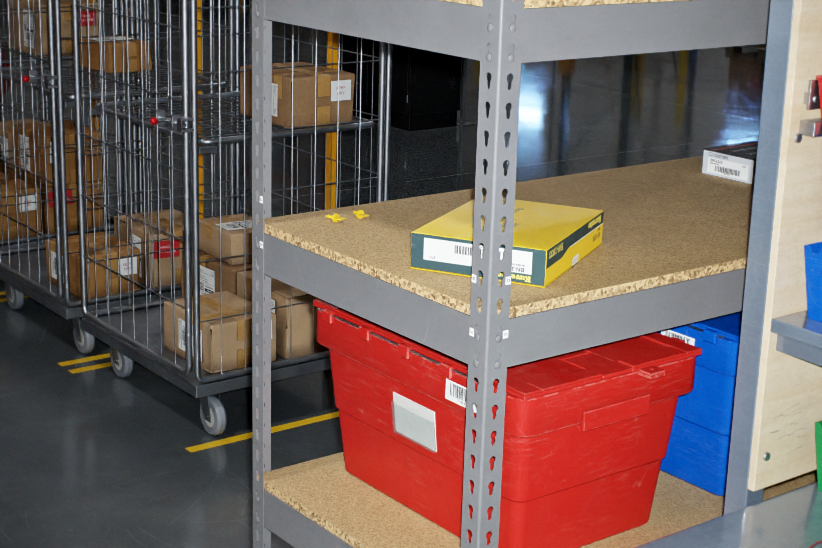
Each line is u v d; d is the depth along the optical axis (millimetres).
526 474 2185
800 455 2153
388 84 4673
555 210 2327
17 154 6316
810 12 1934
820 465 2125
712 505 2499
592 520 2322
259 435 2531
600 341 2136
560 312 2072
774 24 1957
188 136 4306
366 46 9991
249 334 4646
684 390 2326
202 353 4625
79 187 4943
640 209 2598
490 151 1933
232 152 5310
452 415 2274
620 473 2326
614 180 2828
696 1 2094
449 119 9983
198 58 5727
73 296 5353
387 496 2500
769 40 1967
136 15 5970
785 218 2002
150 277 5224
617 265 2235
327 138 5076
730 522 2026
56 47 4960
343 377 2510
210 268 5088
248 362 4669
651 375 2229
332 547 2396
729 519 2036
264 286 2495
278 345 4781
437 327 2084
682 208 2615
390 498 2492
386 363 2365
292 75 4453
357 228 2411
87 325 5073
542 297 2062
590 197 2680
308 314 4755
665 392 2299
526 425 2132
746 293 2062
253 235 2451
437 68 9804
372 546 2318
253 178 2425
